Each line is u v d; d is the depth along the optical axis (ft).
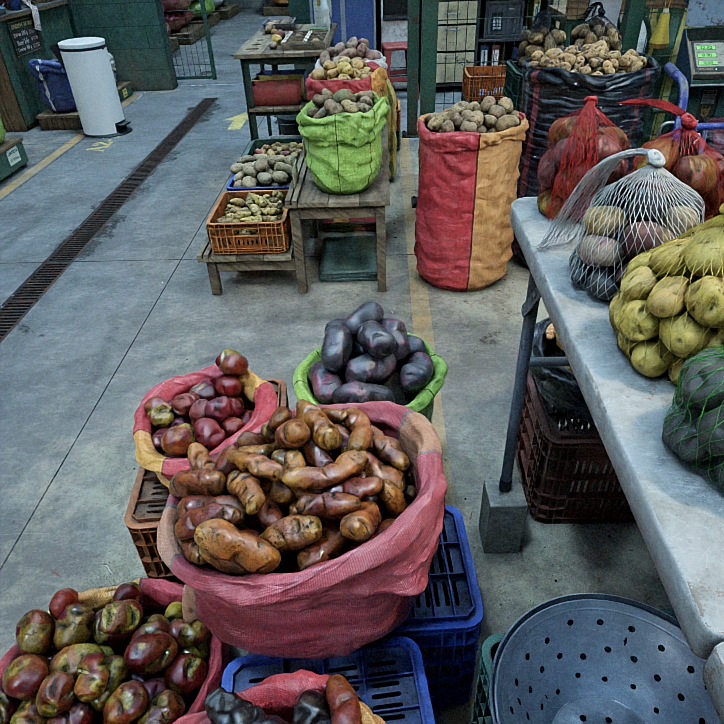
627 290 2.328
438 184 8.261
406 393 4.830
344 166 8.222
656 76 7.986
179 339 8.380
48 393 7.503
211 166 14.312
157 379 7.658
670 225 2.596
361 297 9.137
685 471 1.970
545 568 5.269
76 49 15.322
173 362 7.944
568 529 5.592
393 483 3.266
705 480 1.936
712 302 2.098
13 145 14.135
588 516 5.605
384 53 18.199
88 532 5.753
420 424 3.485
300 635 3.212
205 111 18.542
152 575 4.848
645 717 3.535
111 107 16.356
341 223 11.023
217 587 2.940
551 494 5.433
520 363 4.377
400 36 18.906
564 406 5.084
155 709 3.641
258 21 34.883
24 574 5.401
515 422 4.695
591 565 5.278
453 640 3.911
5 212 12.406
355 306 8.931
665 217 2.665
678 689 3.434
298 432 3.284
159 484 4.842
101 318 8.903
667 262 2.269
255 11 38.835
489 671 3.521
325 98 8.211
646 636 3.570
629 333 2.318
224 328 8.568
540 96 8.170
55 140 16.536
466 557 4.188
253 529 3.228
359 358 4.627
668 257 2.266
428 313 8.705
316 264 10.061
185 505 3.234
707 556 1.711
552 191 3.413
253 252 8.901
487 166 7.926
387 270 9.805
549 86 8.008
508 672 3.402
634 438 2.100
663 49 10.376
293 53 11.205
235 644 3.345
